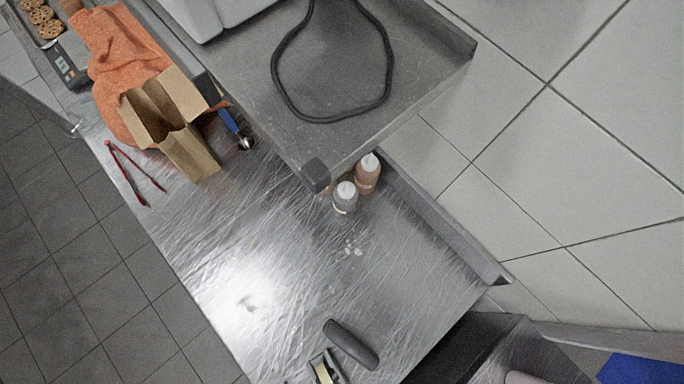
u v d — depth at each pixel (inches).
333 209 31.55
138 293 62.04
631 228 14.13
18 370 56.97
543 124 14.31
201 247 30.06
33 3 39.76
